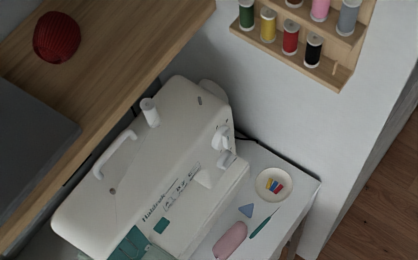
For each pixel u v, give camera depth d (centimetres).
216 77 97.6
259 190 106.1
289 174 108.1
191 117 78.1
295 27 64.8
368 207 187.3
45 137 64.2
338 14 60.3
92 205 73.2
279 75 83.1
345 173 100.1
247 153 109.5
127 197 73.7
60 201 109.2
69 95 68.6
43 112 65.3
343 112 81.1
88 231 72.0
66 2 73.6
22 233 93.4
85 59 70.5
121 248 73.7
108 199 73.5
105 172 74.9
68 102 68.3
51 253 101.5
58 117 65.1
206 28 84.1
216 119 78.6
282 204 105.9
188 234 95.2
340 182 105.2
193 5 73.8
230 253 99.2
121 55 70.9
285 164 108.8
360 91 73.5
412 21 56.3
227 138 81.4
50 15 65.9
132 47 71.3
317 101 83.0
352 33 59.5
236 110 105.3
